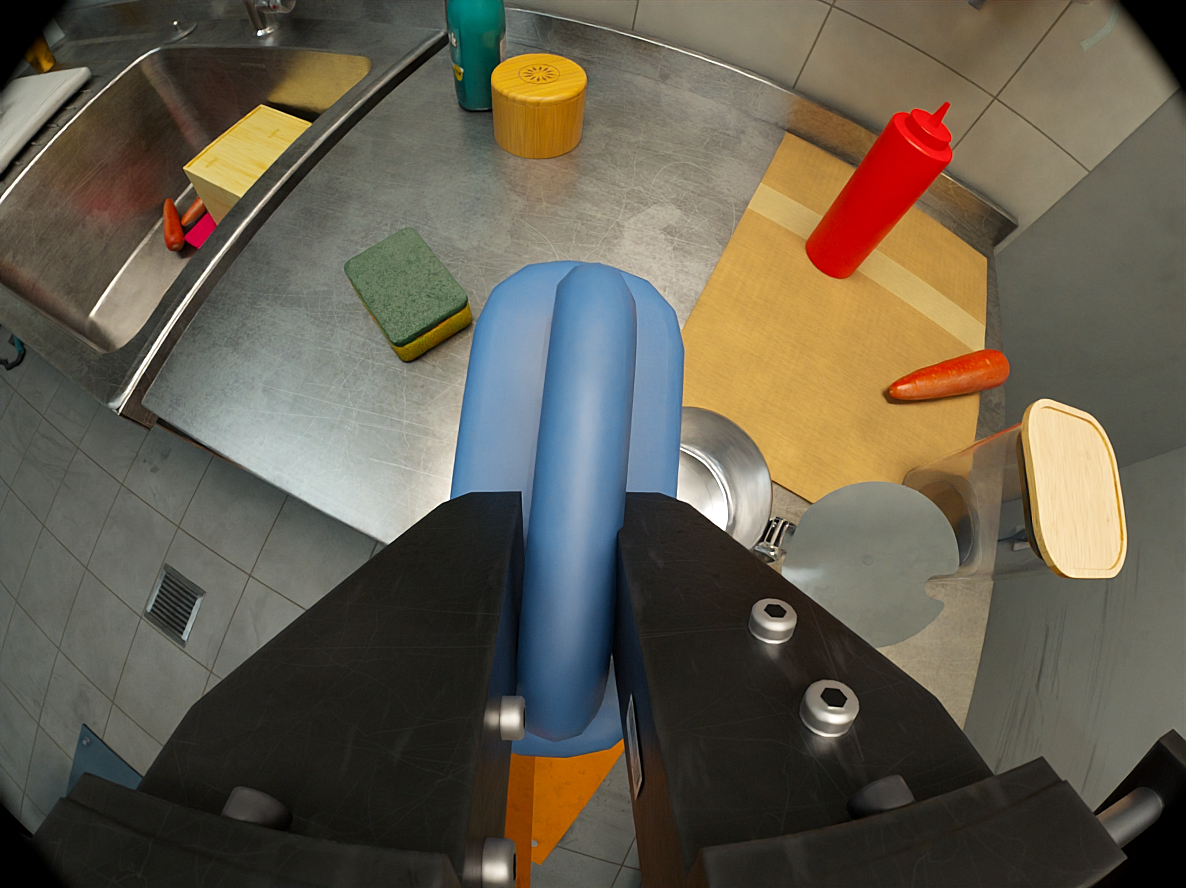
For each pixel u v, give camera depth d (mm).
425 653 52
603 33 448
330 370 337
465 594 63
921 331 405
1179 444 535
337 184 394
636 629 58
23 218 415
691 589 66
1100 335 494
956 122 380
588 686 74
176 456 1148
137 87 499
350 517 307
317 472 314
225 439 312
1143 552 571
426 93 445
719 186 435
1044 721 646
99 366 316
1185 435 512
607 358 81
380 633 54
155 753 888
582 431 78
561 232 395
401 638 54
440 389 341
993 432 387
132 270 651
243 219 373
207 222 660
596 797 1019
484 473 116
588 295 85
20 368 1144
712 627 58
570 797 1002
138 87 501
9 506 1000
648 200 418
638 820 51
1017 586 877
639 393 123
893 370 386
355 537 1151
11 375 1130
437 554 72
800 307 394
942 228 463
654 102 471
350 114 430
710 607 62
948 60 326
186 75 538
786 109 457
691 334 372
